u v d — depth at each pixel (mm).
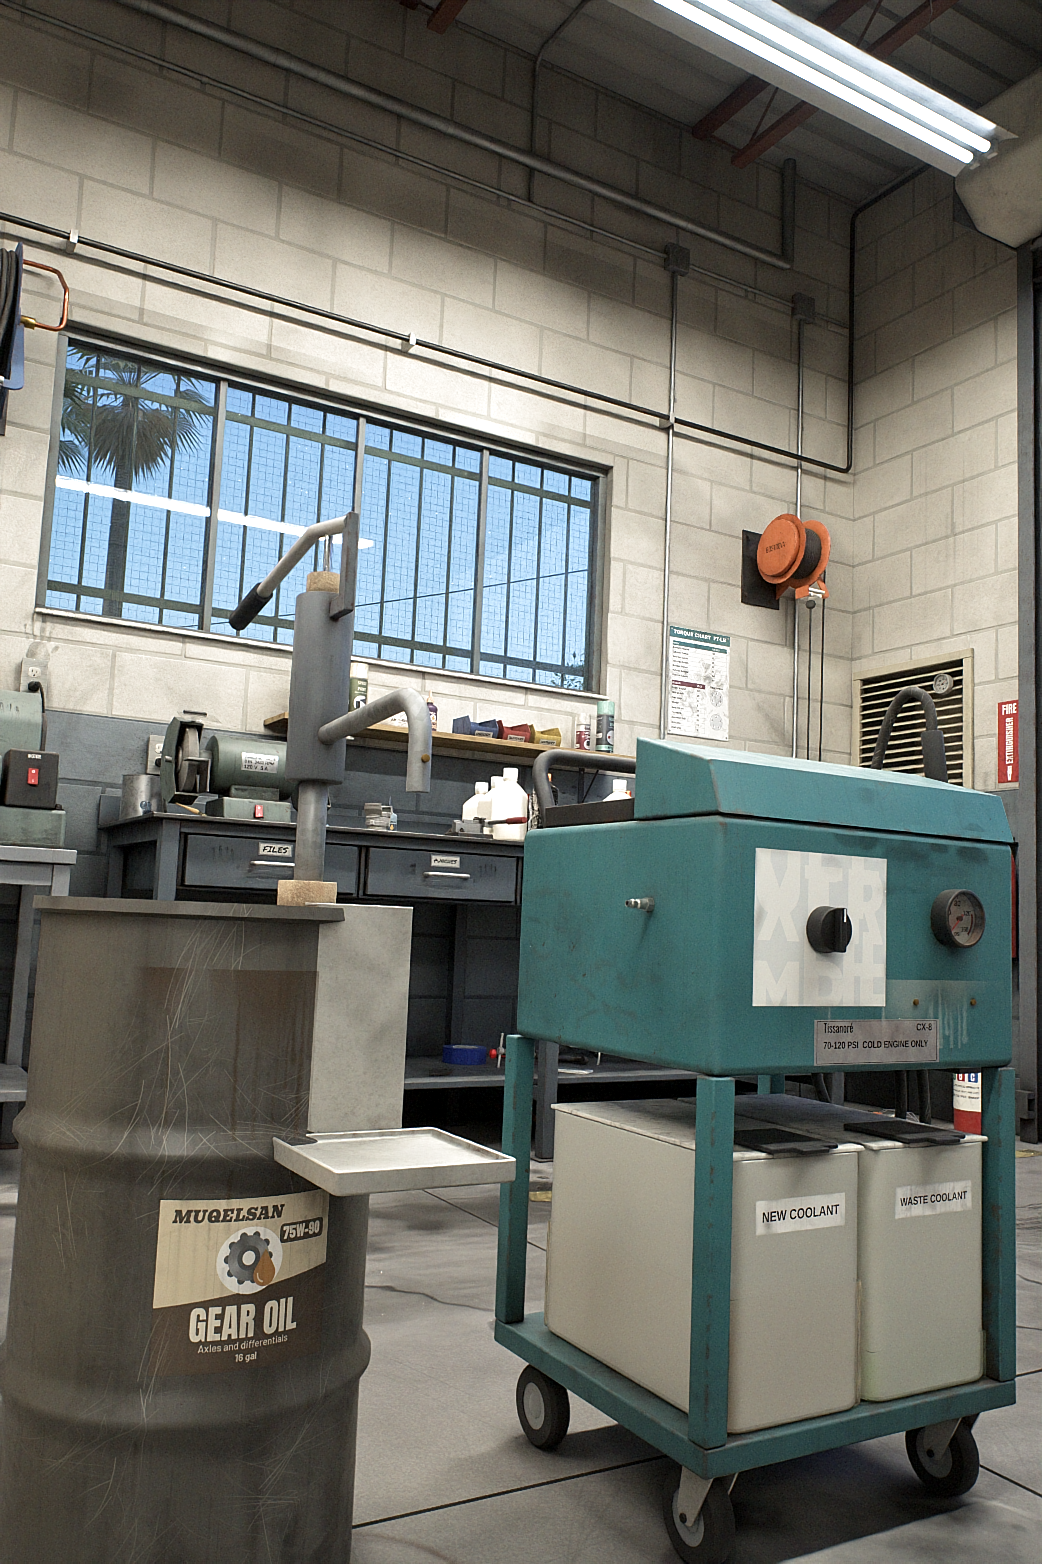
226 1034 1094
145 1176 1072
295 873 1316
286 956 1125
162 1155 1064
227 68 3890
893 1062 1387
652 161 4756
